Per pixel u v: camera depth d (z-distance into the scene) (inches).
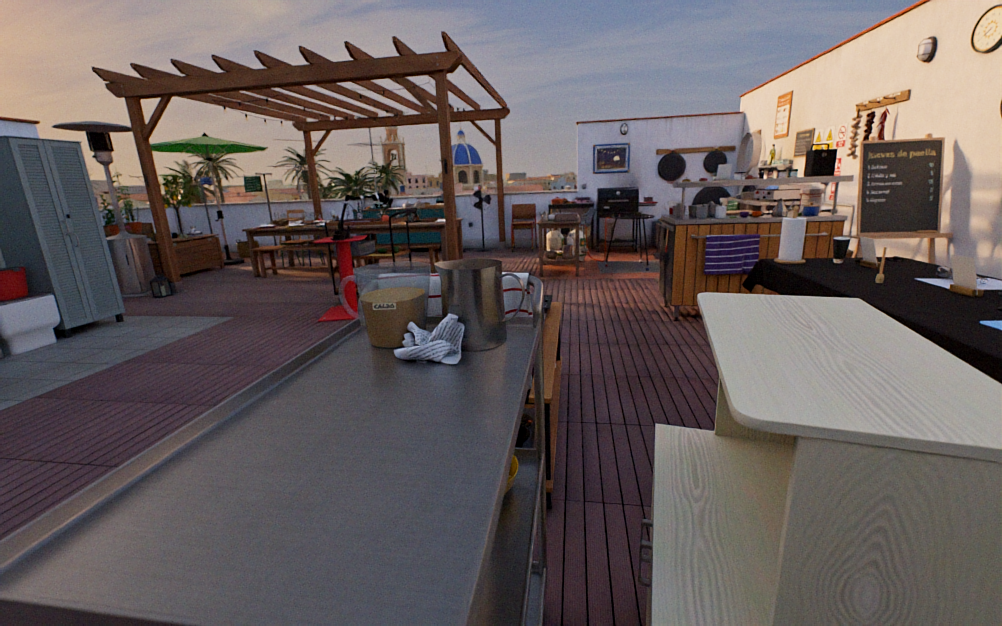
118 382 121.04
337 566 16.04
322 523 18.15
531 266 266.48
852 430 18.31
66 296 161.28
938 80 140.86
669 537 31.28
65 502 18.59
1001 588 17.98
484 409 26.87
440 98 185.70
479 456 22.22
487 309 35.89
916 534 18.54
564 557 59.01
